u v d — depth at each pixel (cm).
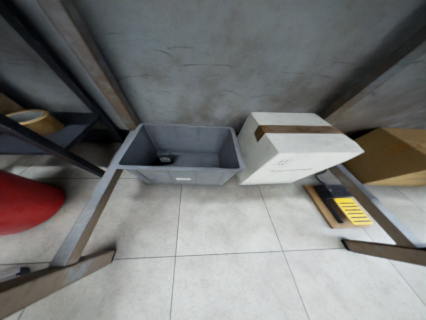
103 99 40.7
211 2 23.2
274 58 31.5
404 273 34.4
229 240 37.1
